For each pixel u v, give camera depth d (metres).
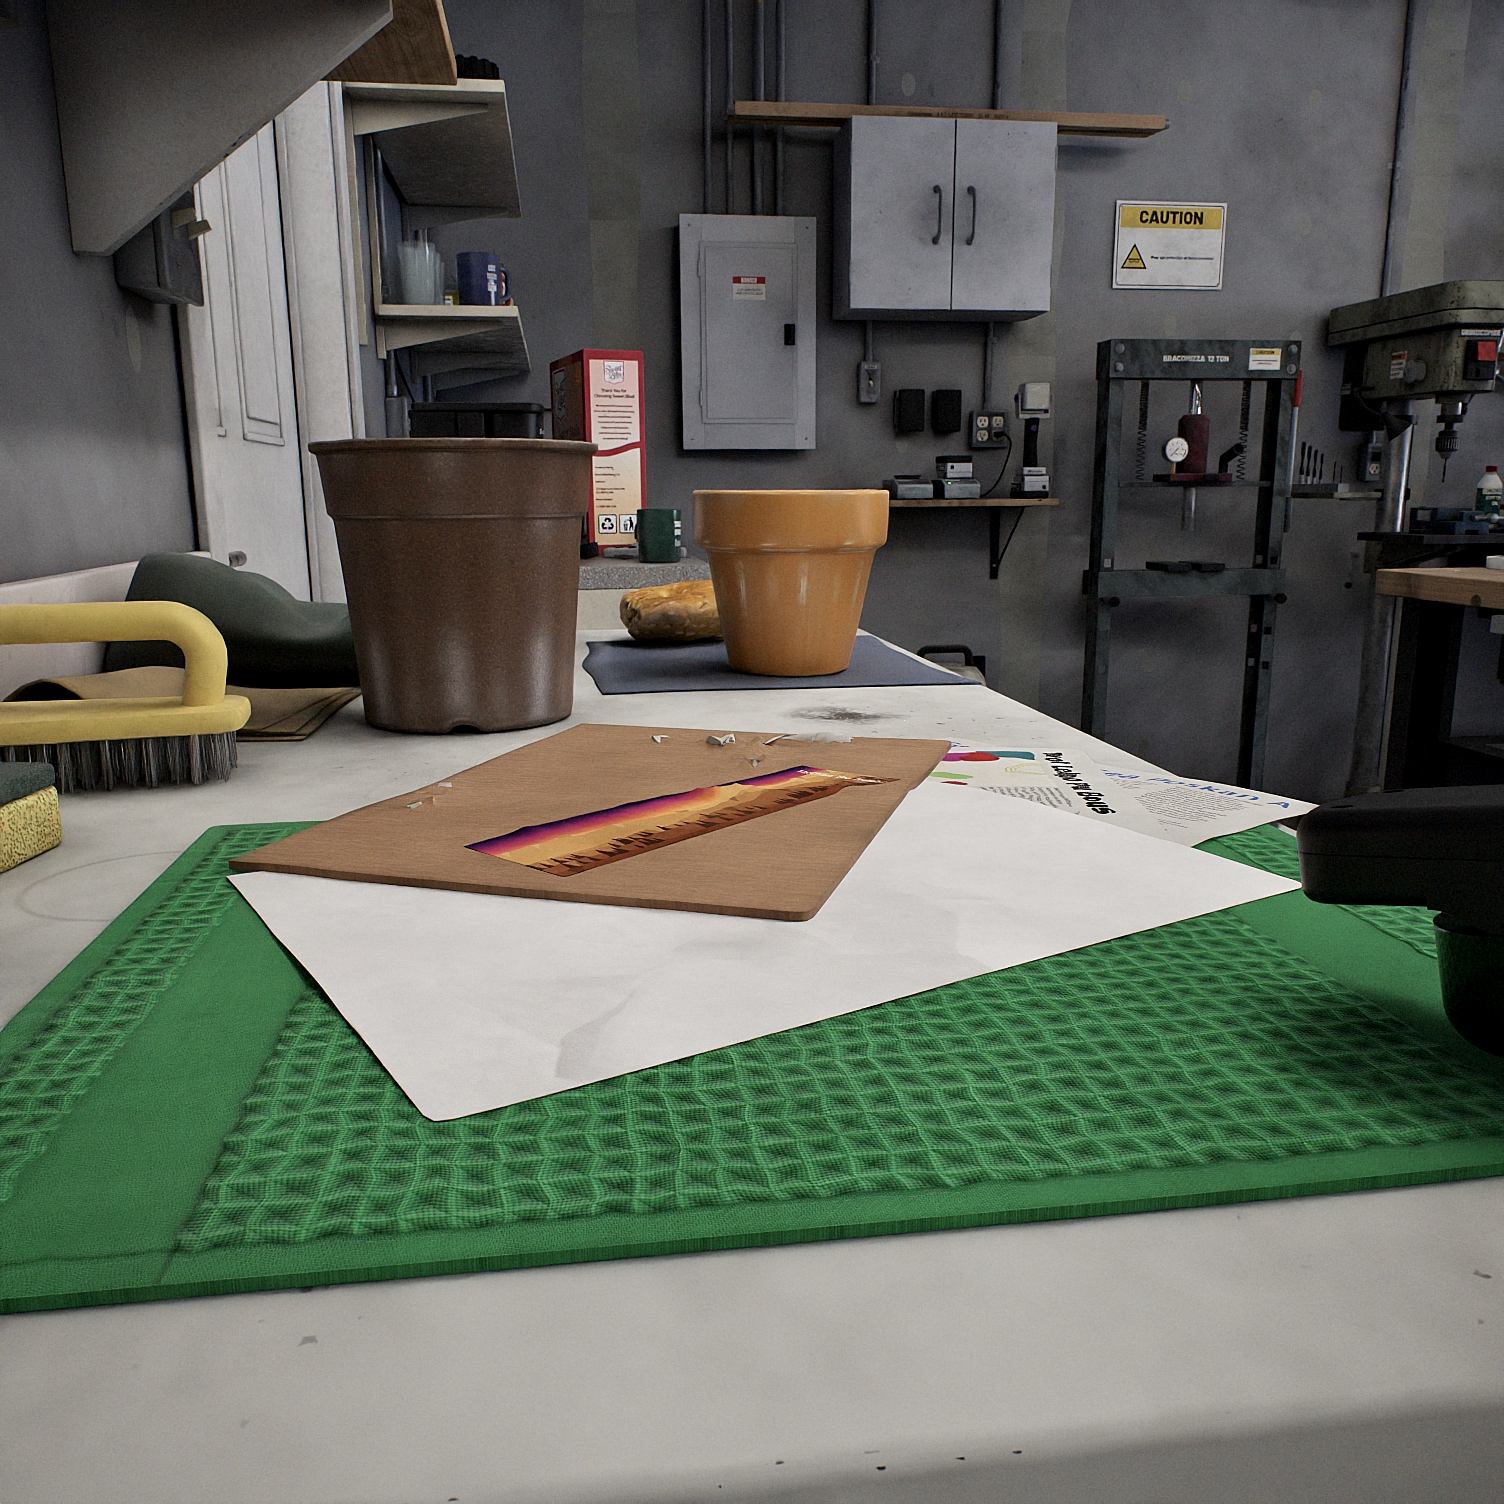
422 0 0.926
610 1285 0.218
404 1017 0.319
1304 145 3.741
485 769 0.602
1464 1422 0.192
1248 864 0.446
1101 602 3.586
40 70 0.860
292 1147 0.258
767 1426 0.185
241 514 1.664
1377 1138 0.259
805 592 0.883
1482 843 0.276
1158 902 0.403
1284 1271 0.221
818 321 3.649
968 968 0.350
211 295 1.546
